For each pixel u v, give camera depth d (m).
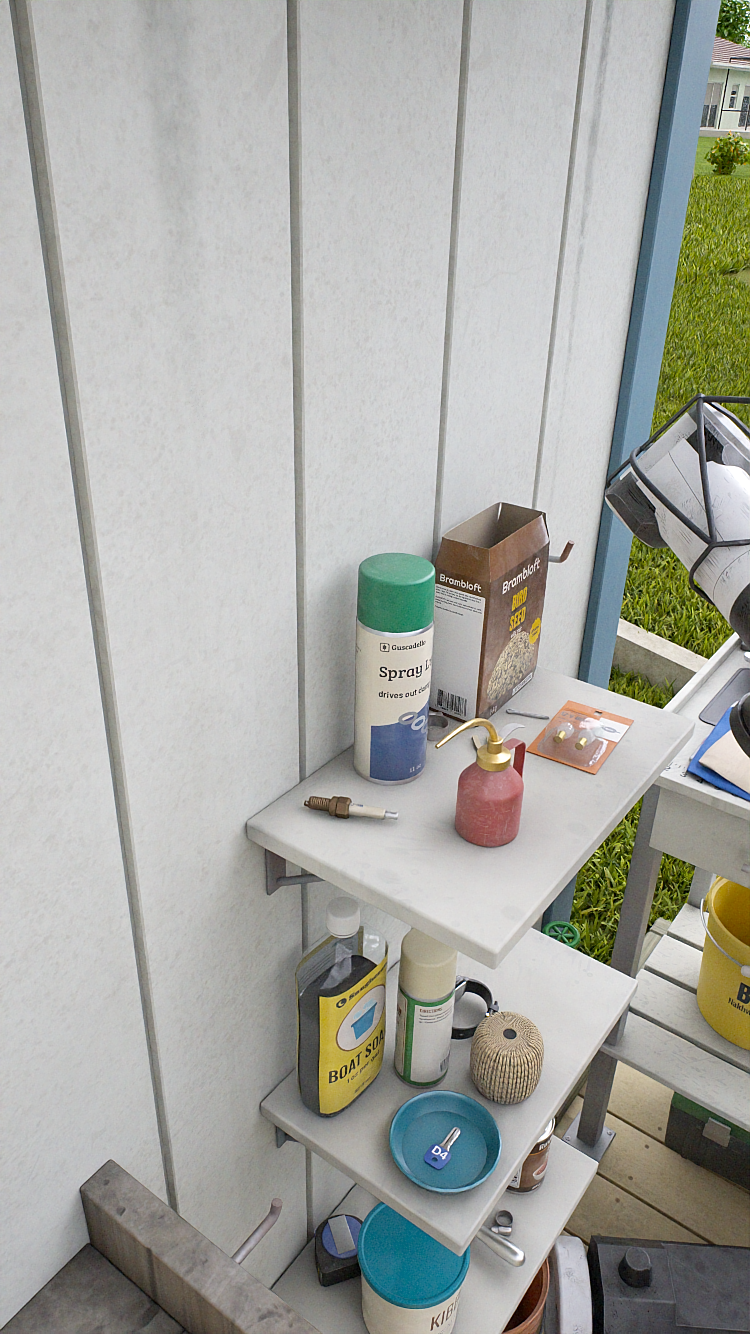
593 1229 1.793
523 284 0.952
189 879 0.819
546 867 0.812
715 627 3.928
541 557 0.990
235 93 0.604
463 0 0.749
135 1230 0.799
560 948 1.239
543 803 0.886
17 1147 0.750
